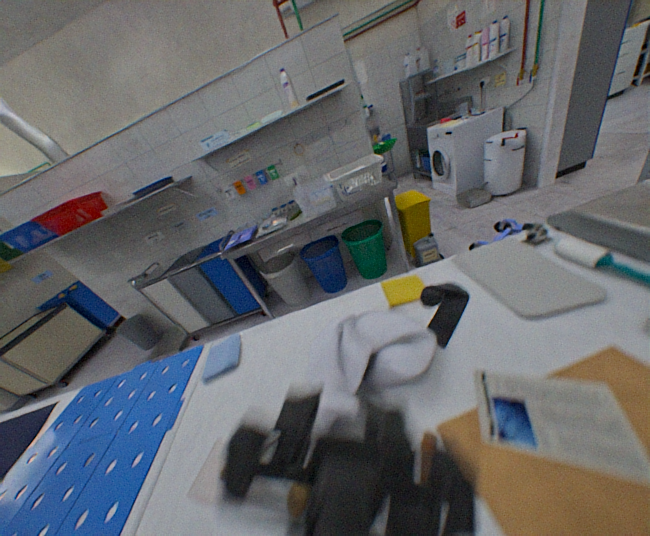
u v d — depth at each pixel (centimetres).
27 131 201.3
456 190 287.5
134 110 366.3
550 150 223.1
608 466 35.0
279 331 89.7
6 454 91.7
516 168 239.3
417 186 377.1
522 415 43.3
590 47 189.5
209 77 351.7
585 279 58.8
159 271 245.0
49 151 206.1
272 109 187.1
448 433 45.3
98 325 354.2
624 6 177.7
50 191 207.3
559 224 75.0
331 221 178.7
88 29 315.7
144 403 84.9
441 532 12.4
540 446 39.3
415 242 211.8
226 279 219.2
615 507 32.1
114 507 59.1
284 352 79.9
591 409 40.6
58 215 186.3
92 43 323.2
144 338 275.3
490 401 46.9
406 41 346.3
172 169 205.1
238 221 234.9
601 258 58.7
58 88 345.7
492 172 250.3
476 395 49.1
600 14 179.1
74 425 89.9
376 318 62.4
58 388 290.7
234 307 238.3
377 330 59.1
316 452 13.5
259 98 182.7
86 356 334.9
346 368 55.6
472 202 258.4
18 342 261.5
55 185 205.0
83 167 199.2
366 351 55.4
